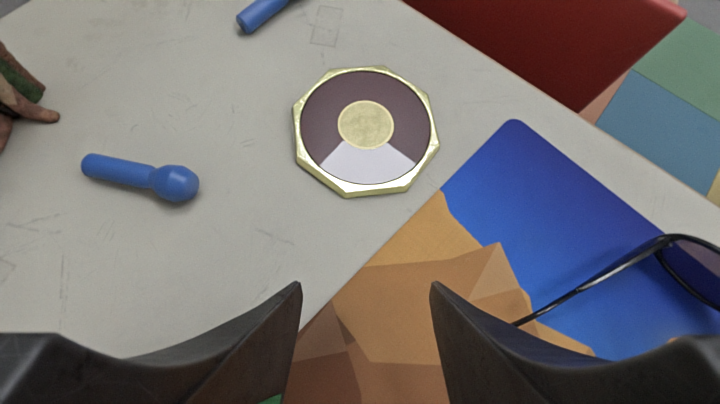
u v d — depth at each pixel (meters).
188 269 0.208
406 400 0.190
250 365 0.088
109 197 0.220
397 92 0.251
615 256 0.224
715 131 0.908
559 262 0.221
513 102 0.263
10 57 0.211
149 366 0.050
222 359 0.074
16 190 0.218
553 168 0.244
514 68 0.362
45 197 0.218
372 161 0.231
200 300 0.203
